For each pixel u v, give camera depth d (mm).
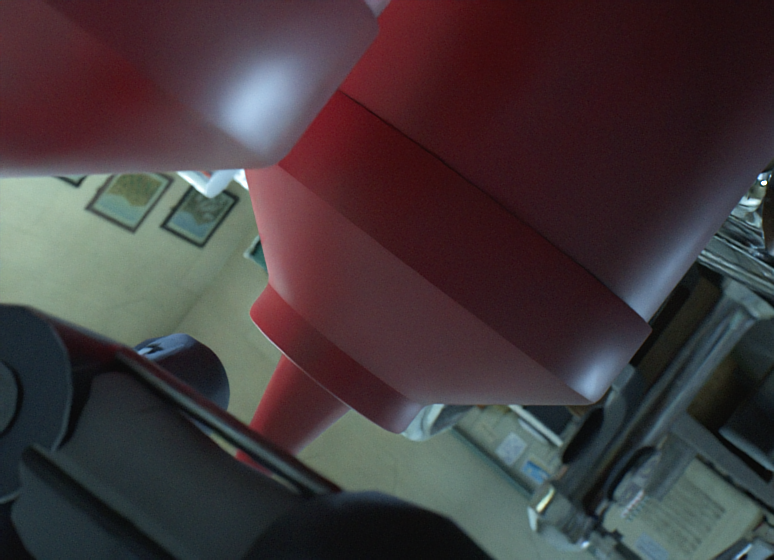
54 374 104
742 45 202
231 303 7771
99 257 7001
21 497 102
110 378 107
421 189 203
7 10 94
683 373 1419
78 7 93
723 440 3129
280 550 88
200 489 97
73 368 104
